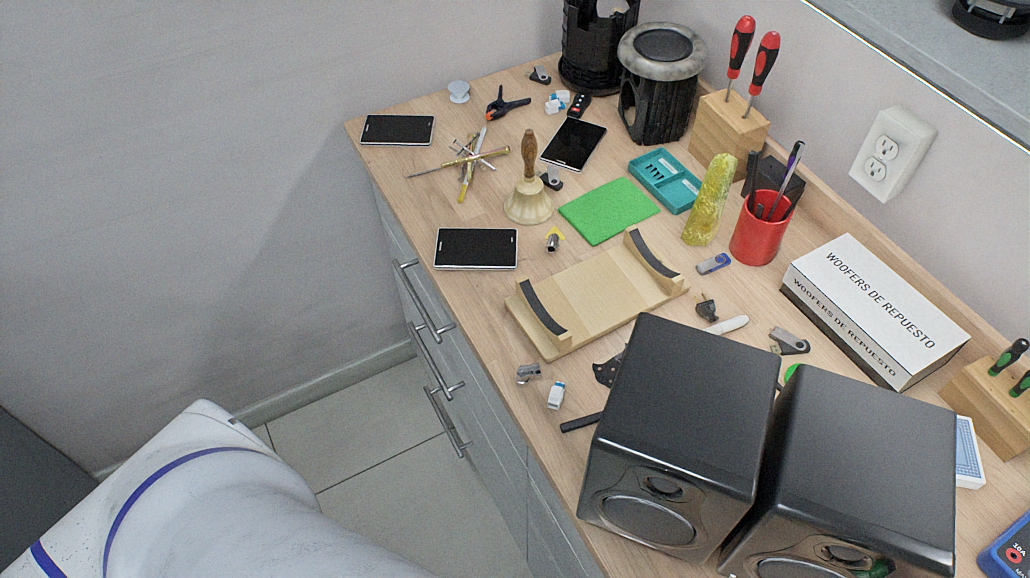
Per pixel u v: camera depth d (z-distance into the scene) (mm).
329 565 328
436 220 1088
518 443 1059
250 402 1721
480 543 1611
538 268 1027
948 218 912
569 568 1083
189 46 1032
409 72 1257
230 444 582
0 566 1099
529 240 1062
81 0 921
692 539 704
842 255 957
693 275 1019
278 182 1288
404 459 1739
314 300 1569
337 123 1259
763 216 1034
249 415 1737
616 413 634
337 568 323
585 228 1067
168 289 1340
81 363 1365
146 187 1163
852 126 994
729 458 610
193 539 430
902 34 614
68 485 1454
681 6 1230
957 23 625
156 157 1133
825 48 983
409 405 1832
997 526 791
